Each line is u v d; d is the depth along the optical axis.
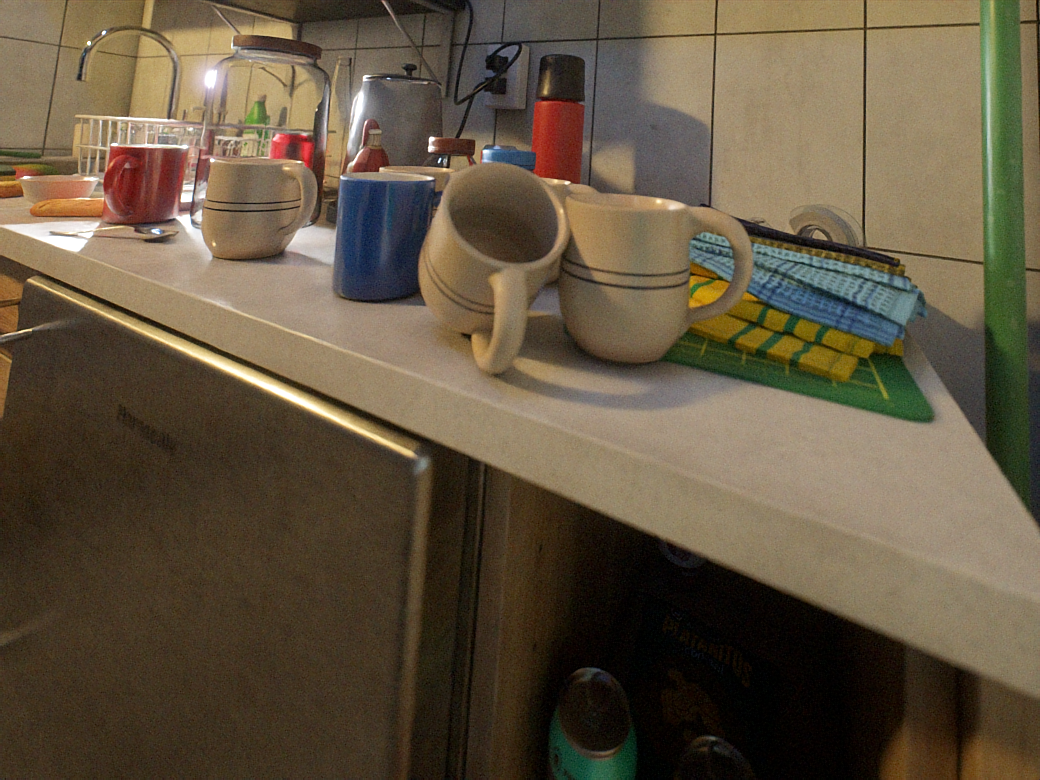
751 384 0.284
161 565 0.349
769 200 0.696
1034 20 0.589
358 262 0.377
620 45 0.824
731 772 0.290
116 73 1.508
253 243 0.468
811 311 0.346
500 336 0.252
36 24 1.348
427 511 0.266
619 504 0.213
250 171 0.468
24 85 1.329
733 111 0.731
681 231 0.303
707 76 0.754
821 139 0.676
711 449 0.219
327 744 0.268
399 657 0.256
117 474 0.387
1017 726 0.180
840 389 0.279
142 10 1.566
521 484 0.314
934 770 0.203
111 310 0.431
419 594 0.261
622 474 0.214
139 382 0.387
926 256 0.612
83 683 0.376
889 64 0.650
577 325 0.299
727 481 0.199
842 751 0.411
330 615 0.277
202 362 0.357
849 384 0.285
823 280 0.365
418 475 0.264
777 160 0.697
